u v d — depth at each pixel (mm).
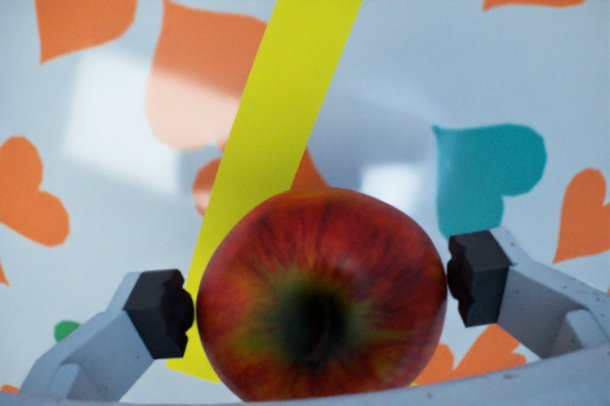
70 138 159
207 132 161
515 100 160
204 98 156
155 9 142
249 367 79
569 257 189
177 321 92
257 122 160
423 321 83
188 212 173
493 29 149
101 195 169
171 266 183
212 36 148
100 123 158
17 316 192
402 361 81
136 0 140
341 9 145
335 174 170
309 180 170
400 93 158
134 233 176
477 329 202
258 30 148
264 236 87
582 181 174
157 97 155
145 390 212
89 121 157
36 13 138
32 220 172
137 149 163
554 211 179
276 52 151
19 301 189
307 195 93
